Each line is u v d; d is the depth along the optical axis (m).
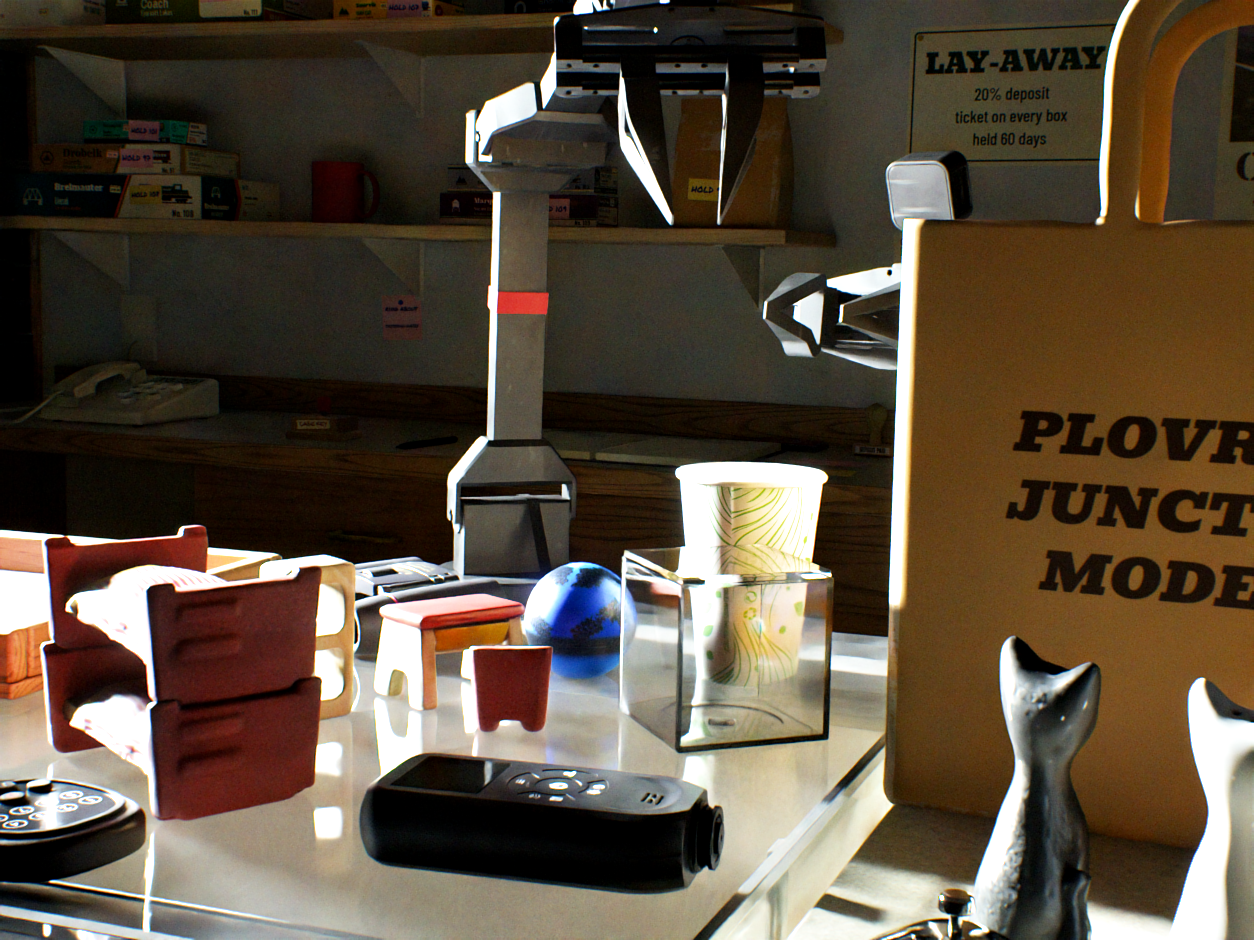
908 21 2.465
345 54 2.772
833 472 2.193
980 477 0.755
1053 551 0.746
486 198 2.537
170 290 2.989
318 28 2.523
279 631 0.666
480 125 1.237
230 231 2.612
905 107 2.477
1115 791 0.746
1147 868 0.711
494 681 0.770
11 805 0.623
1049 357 0.739
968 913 0.502
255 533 2.443
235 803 0.662
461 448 2.397
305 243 2.878
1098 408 0.733
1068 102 2.389
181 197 2.667
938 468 0.761
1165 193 0.845
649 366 2.663
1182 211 2.349
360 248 2.839
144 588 0.691
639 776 0.623
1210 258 0.711
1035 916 0.592
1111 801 0.746
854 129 2.508
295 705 0.674
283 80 2.865
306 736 0.678
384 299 2.830
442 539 2.329
